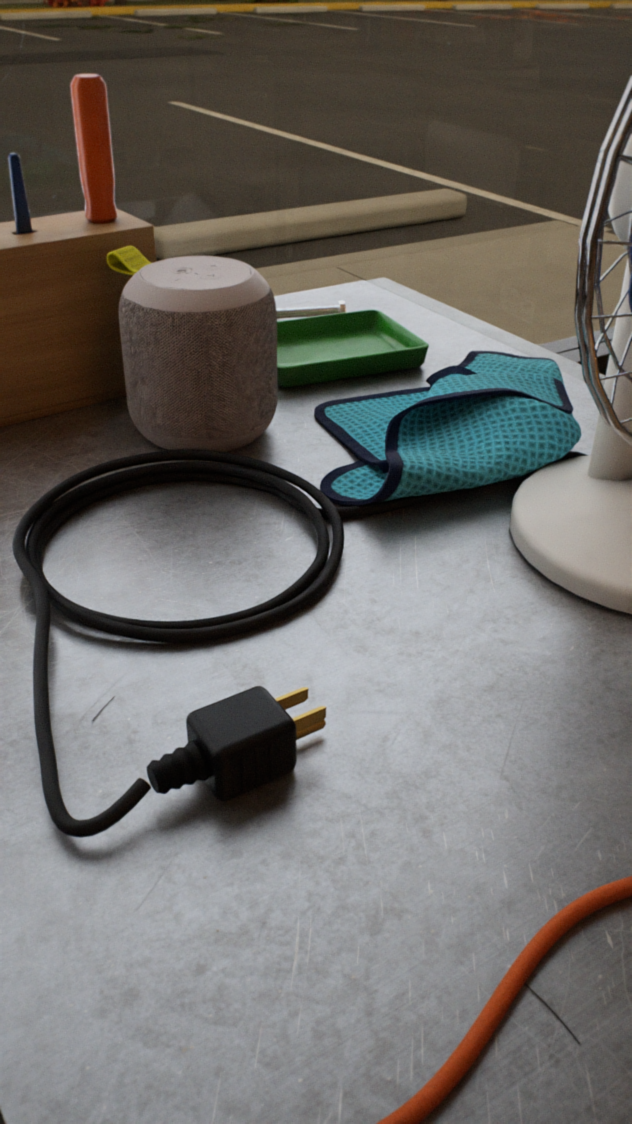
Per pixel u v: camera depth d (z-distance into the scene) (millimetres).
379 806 342
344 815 339
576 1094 256
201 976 285
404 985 283
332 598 450
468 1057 259
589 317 350
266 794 346
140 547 485
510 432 536
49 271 571
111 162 584
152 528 500
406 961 290
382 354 669
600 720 382
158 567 470
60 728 373
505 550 488
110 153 581
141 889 311
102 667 405
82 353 608
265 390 563
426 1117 251
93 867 318
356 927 300
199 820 335
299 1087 257
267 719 342
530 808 343
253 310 532
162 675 401
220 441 560
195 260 568
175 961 289
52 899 306
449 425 559
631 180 403
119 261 574
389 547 488
